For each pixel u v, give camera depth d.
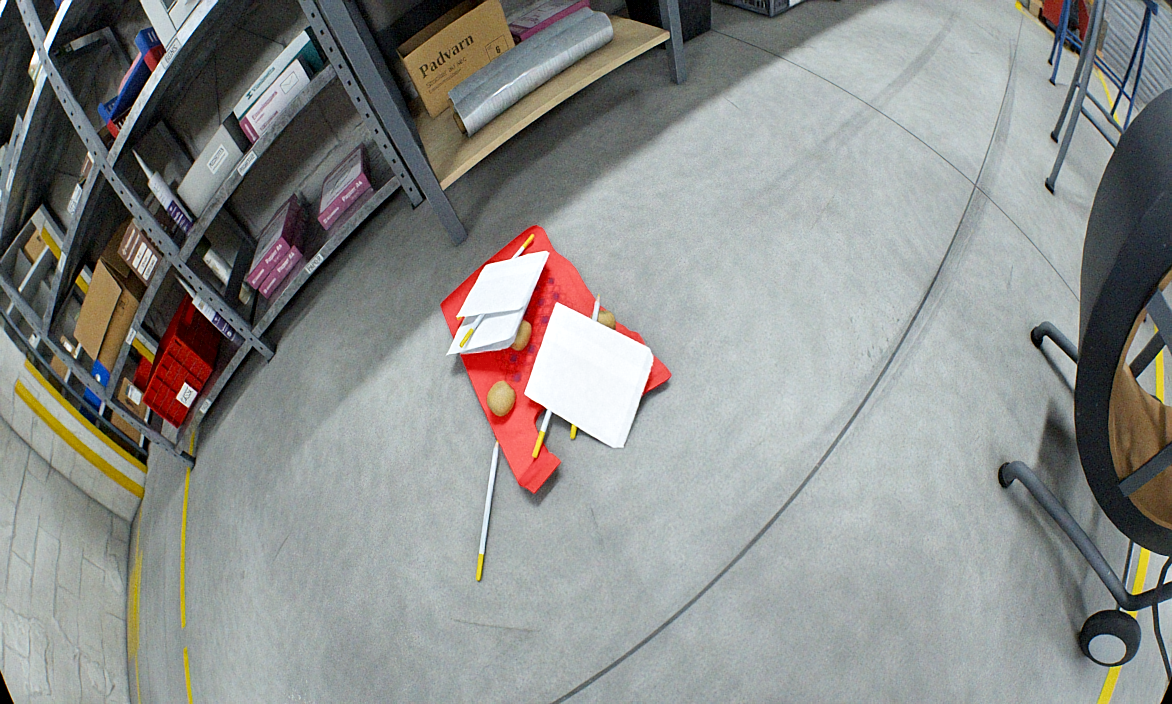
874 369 0.482
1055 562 0.185
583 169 0.919
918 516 0.358
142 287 0.644
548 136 1.052
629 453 0.552
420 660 0.462
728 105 0.900
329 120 1.110
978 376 0.395
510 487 0.577
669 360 0.606
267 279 0.945
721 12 1.241
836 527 0.404
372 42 1.019
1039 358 0.337
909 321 0.491
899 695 0.254
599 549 0.494
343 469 0.689
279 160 1.052
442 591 0.516
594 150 0.948
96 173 0.319
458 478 0.609
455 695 0.425
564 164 0.954
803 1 1.180
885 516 0.381
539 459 0.572
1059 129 0.437
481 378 0.680
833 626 0.344
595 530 0.509
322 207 1.003
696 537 0.465
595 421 0.574
